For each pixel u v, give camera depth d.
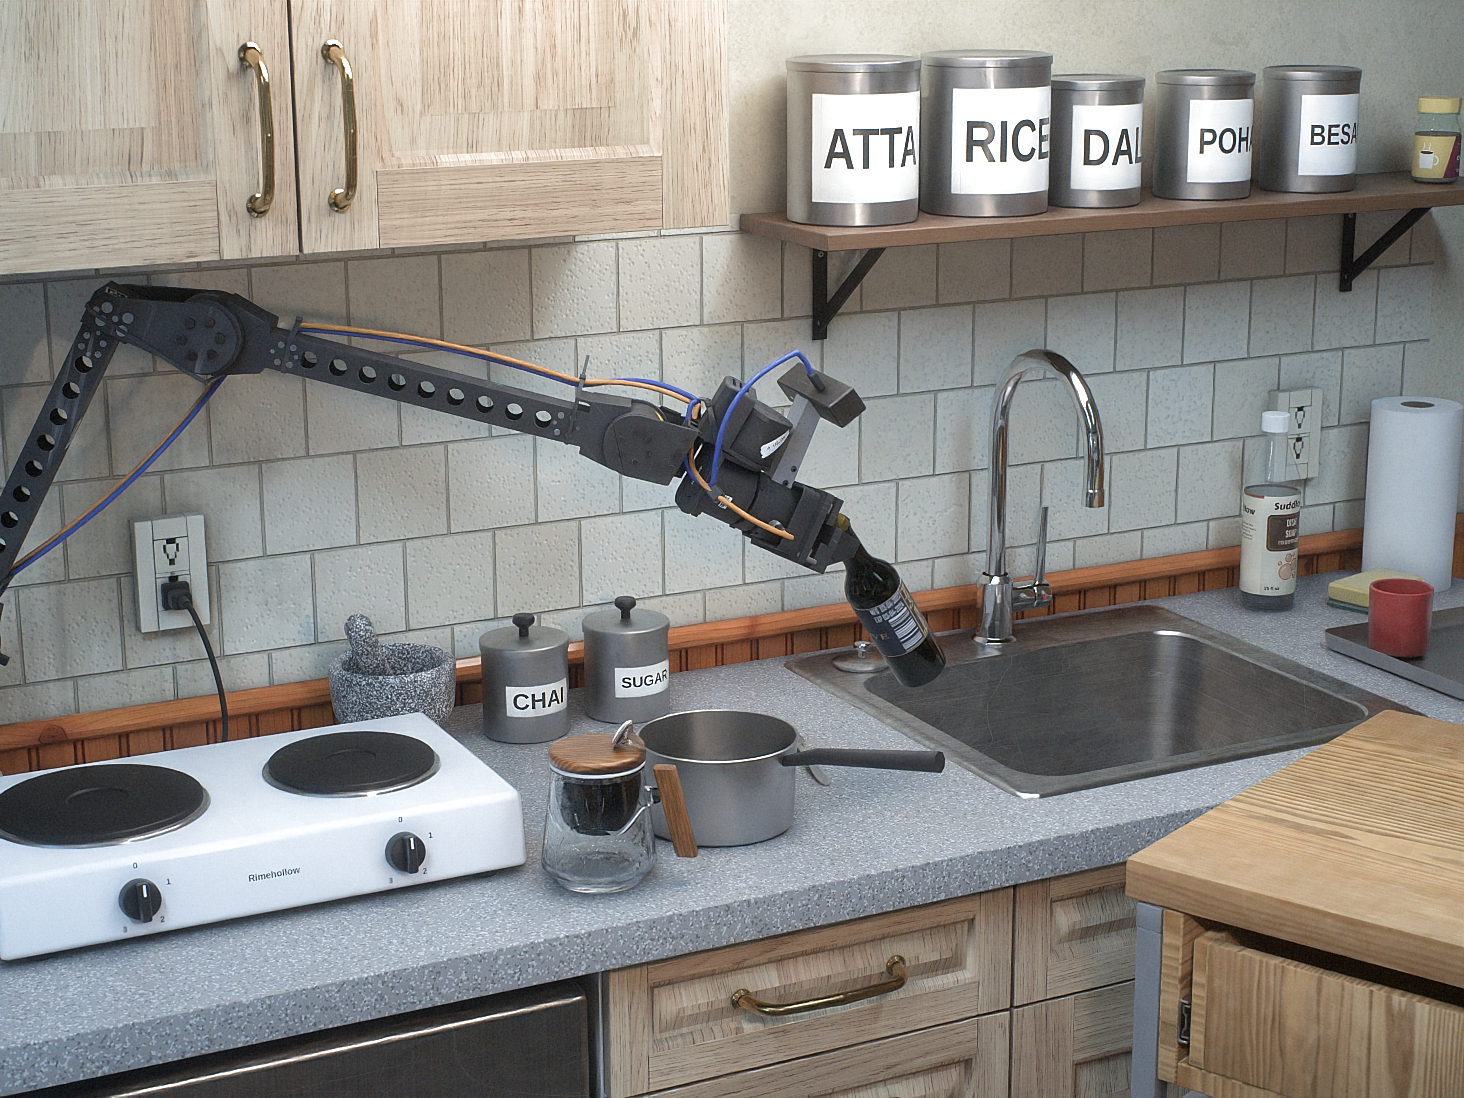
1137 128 2.717
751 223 2.661
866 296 2.783
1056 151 2.722
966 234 2.587
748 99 2.663
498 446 2.619
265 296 2.469
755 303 2.721
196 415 2.464
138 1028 1.912
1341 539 3.165
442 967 2.021
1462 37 3.091
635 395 2.679
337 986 1.981
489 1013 2.100
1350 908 1.925
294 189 2.138
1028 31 2.803
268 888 2.090
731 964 2.197
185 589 2.456
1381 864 2.013
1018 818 2.326
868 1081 2.297
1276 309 3.052
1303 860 2.023
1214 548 3.091
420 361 2.558
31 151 2.036
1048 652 2.856
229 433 2.483
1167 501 3.041
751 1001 2.194
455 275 2.555
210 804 2.159
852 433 2.814
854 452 2.821
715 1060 2.212
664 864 2.218
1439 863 2.015
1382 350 3.144
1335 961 2.199
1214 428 3.049
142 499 2.458
